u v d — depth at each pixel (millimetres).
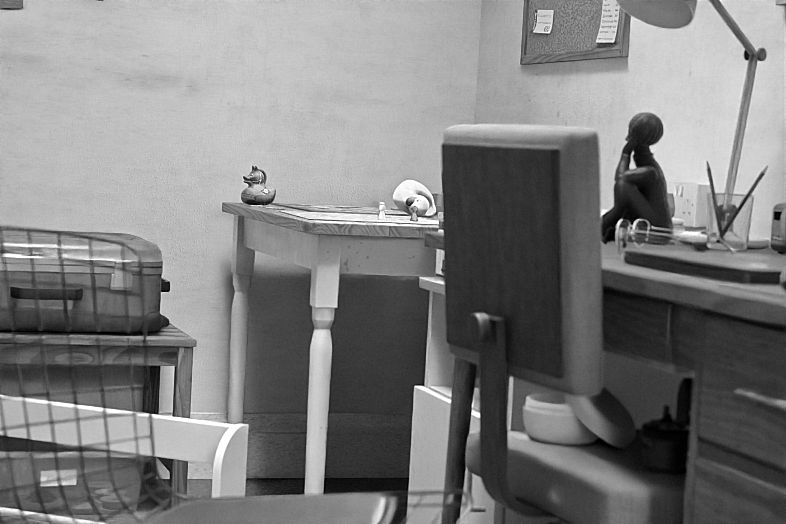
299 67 4450
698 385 2007
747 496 1890
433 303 3483
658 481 2212
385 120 4530
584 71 3914
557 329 2142
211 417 4445
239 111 4413
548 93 4115
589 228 2118
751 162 3168
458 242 2412
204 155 4395
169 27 4342
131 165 4342
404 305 4587
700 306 1966
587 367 2134
